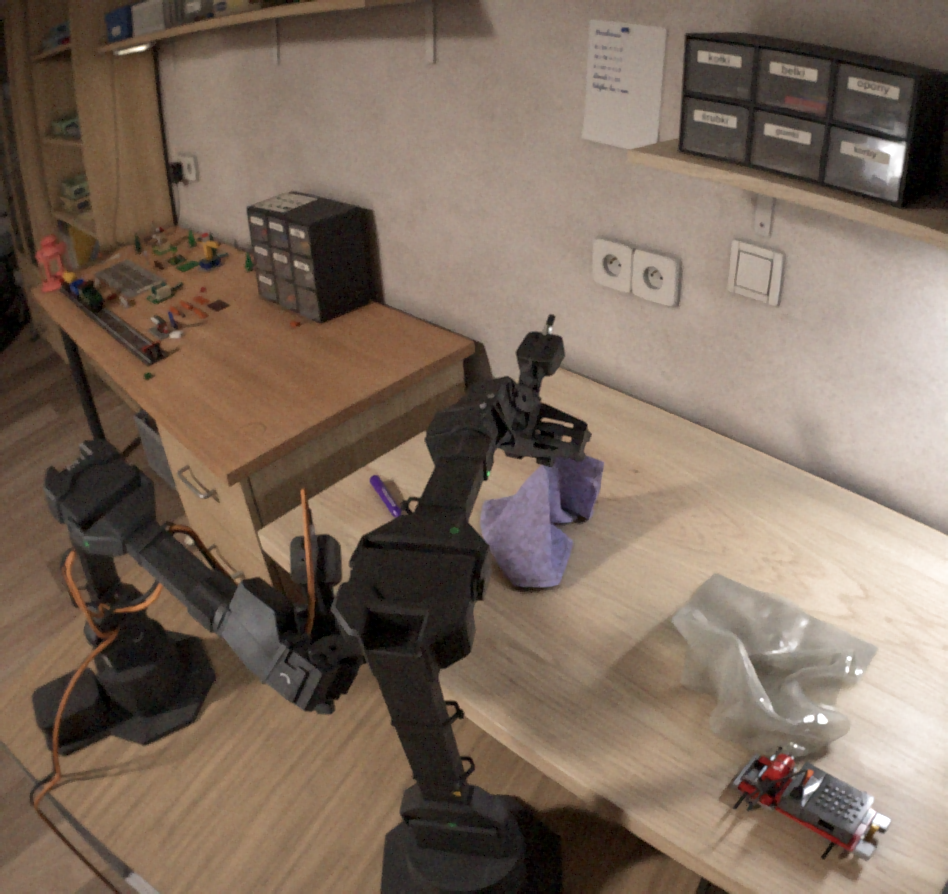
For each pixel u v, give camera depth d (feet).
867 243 3.308
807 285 3.610
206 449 4.158
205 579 2.157
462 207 4.800
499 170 4.454
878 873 2.267
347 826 2.725
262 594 2.108
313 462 4.571
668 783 2.574
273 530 3.531
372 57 4.623
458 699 2.859
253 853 2.564
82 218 7.656
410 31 4.307
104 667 2.881
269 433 4.301
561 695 2.871
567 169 4.146
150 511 2.226
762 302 3.815
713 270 3.902
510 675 2.936
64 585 6.394
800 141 2.736
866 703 2.856
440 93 4.426
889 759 2.643
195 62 6.089
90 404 7.375
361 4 3.377
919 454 3.651
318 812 2.759
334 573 2.308
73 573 6.540
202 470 4.587
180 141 6.947
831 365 3.740
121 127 6.594
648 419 4.394
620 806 2.495
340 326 5.419
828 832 2.312
